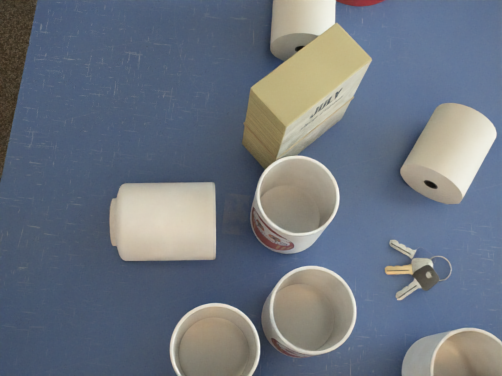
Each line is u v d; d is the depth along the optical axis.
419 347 0.616
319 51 0.590
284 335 0.648
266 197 0.683
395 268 0.679
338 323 0.624
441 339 0.570
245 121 0.648
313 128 0.655
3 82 1.690
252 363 0.569
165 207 0.608
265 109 0.579
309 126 0.633
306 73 0.583
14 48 1.718
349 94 0.645
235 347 0.642
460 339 0.627
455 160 0.648
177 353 0.610
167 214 0.606
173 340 0.553
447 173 0.644
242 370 0.632
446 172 0.644
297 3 0.686
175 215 0.606
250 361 0.597
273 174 0.632
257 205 0.593
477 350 0.621
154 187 0.624
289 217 0.681
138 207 0.607
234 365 0.637
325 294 0.648
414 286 0.673
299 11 0.683
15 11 1.747
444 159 0.648
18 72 1.700
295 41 0.693
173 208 0.608
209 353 0.638
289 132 0.592
